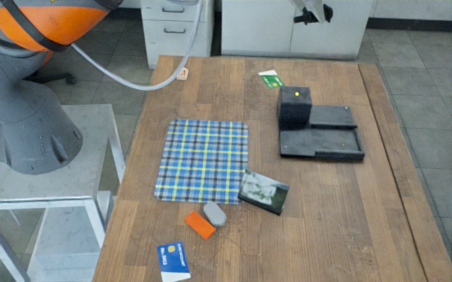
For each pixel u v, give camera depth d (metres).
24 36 0.675
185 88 1.234
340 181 0.981
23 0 0.648
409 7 3.215
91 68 2.899
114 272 0.806
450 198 2.113
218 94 1.215
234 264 0.822
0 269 1.797
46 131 1.180
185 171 0.993
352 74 1.298
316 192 0.956
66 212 1.630
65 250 1.510
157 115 1.144
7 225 1.959
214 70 1.303
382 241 0.864
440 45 3.186
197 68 1.310
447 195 2.127
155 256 0.832
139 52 3.056
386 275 0.809
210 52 3.069
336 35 2.868
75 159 1.276
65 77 2.707
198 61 1.339
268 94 1.219
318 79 1.276
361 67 1.327
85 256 1.515
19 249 1.868
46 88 1.198
